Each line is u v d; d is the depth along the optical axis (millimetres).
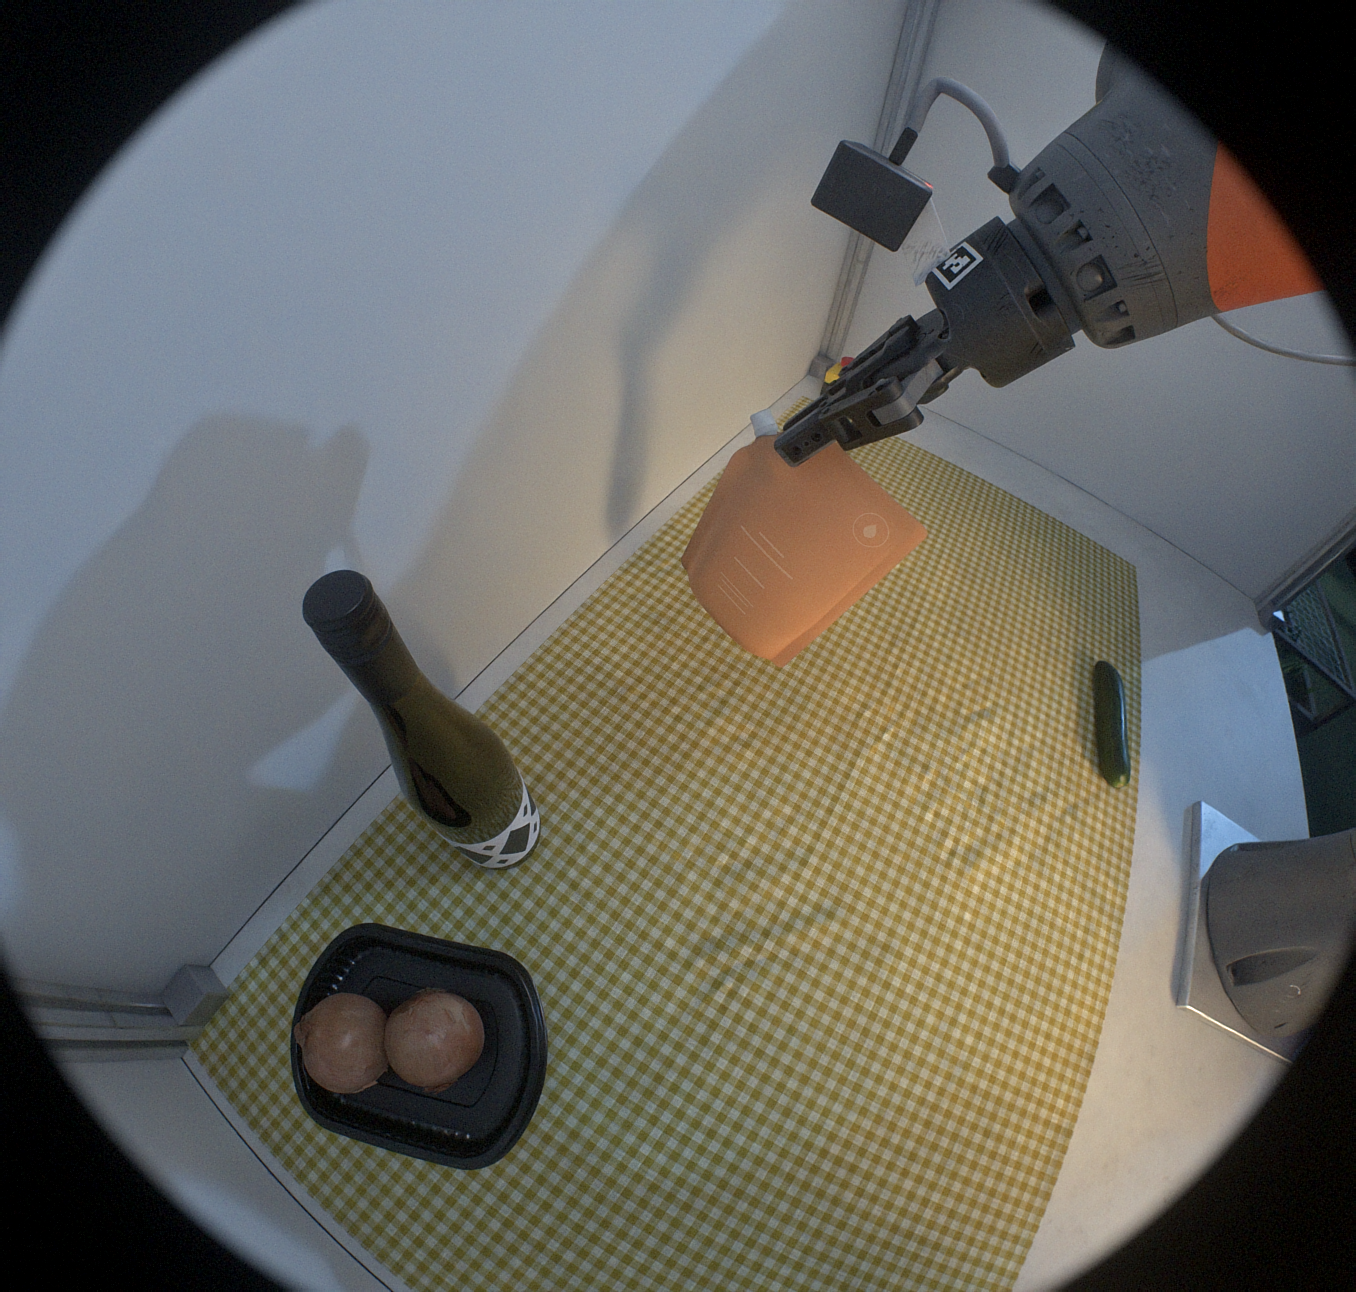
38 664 164
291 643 310
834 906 432
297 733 348
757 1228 279
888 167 167
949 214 705
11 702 155
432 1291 228
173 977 305
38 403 125
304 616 172
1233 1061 326
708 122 361
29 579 149
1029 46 450
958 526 758
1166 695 603
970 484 833
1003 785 509
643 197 362
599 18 222
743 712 539
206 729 273
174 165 122
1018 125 544
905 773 512
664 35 265
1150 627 680
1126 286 148
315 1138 281
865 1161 309
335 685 364
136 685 218
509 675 543
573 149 281
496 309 317
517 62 209
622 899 424
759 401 850
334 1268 211
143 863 255
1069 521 813
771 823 473
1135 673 619
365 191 198
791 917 425
